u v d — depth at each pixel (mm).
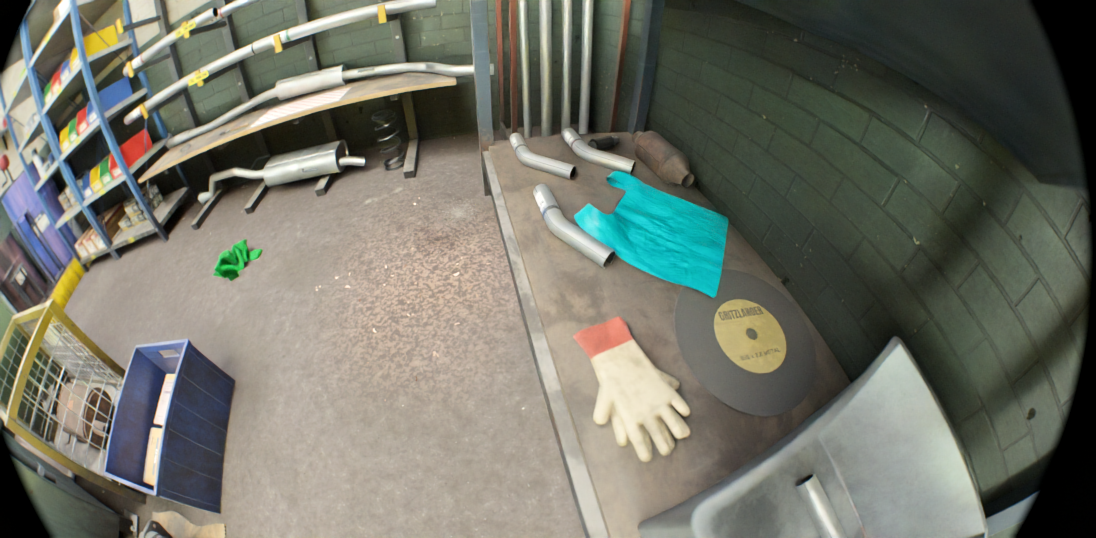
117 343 579
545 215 771
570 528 475
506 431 629
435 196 1261
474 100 1593
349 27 1140
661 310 602
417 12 1194
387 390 683
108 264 907
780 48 519
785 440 317
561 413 477
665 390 439
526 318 613
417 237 1080
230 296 848
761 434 402
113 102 552
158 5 518
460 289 917
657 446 382
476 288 921
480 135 1074
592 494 380
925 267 288
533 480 551
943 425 143
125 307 718
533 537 463
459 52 1391
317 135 1461
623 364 482
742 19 591
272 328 776
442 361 750
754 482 180
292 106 1095
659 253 714
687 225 784
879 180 373
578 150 1026
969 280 190
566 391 488
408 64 1254
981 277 164
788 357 494
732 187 821
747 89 668
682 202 870
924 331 285
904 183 317
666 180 914
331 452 552
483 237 1081
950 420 184
